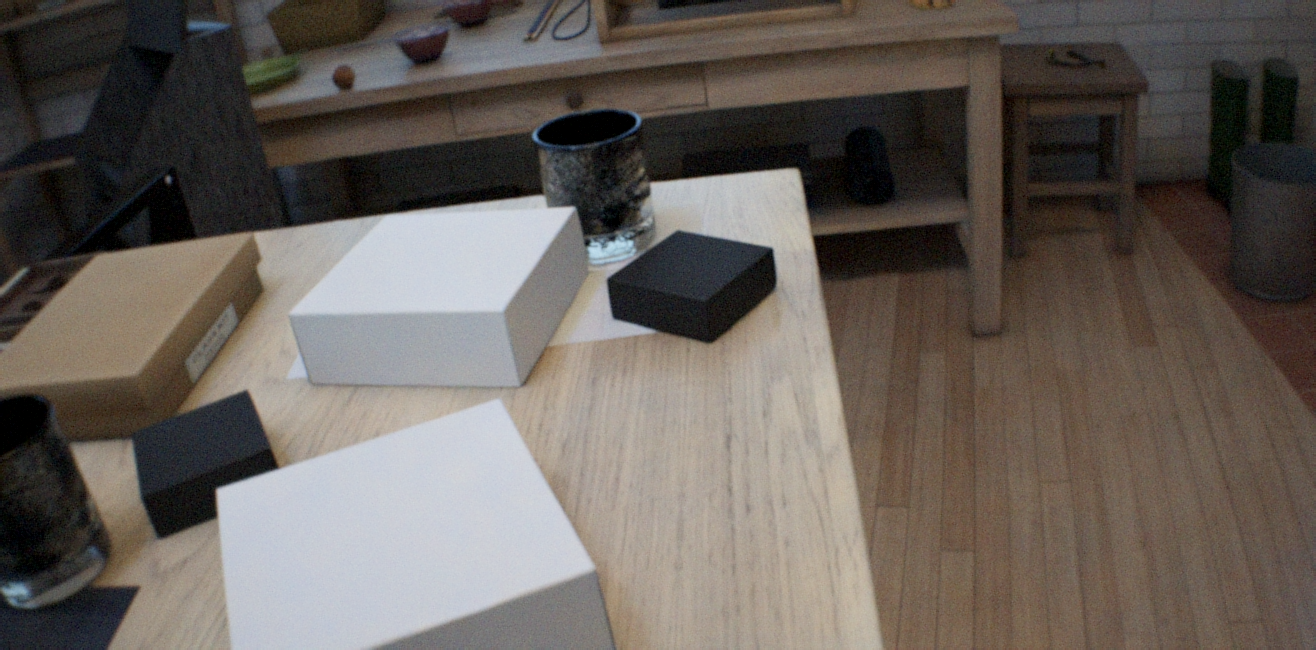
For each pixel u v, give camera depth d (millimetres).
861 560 500
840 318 2441
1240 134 2623
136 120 1881
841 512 532
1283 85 2557
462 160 2900
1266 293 2262
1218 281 2373
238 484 516
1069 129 2822
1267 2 2614
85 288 784
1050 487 1833
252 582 448
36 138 2831
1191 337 2185
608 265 811
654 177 2785
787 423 605
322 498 498
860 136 2626
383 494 496
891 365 2244
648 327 719
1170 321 2252
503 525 467
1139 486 1797
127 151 1885
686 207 889
